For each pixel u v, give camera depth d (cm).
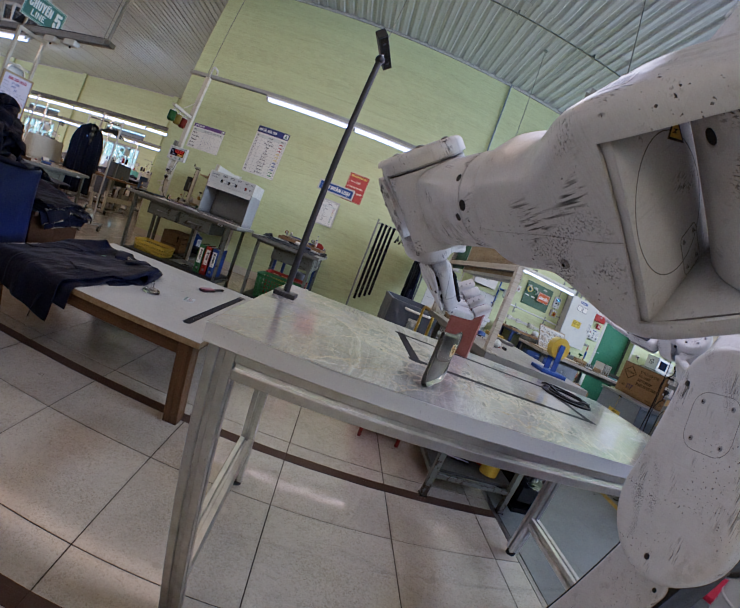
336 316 99.4
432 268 48.3
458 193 25.8
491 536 158.4
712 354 31.9
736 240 12.6
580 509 215.9
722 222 13.0
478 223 24.7
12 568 56.7
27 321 158.9
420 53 543.2
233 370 55.6
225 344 53.8
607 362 687.7
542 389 116.2
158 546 87.7
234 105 535.3
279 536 114.3
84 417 121.2
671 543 28.5
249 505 122.9
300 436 187.7
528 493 186.0
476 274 210.0
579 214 15.6
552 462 63.2
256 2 502.8
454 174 26.6
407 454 215.1
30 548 64.1
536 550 156.5
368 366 65.1
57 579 61.6
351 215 584.1
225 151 548.1
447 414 58.5
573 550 164.4
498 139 579.1
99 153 438.2
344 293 604.9
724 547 23.3
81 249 173.4
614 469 63.9
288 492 139.9
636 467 36.7
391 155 571.8
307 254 368.7
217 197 418.0
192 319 162.4
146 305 152.8
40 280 124.5
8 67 257.9
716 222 13.6
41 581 58.7
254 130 546.3
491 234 23.5
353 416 58.3
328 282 599.8
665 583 27.1
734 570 27.0
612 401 298.4
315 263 413.6
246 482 134.6
